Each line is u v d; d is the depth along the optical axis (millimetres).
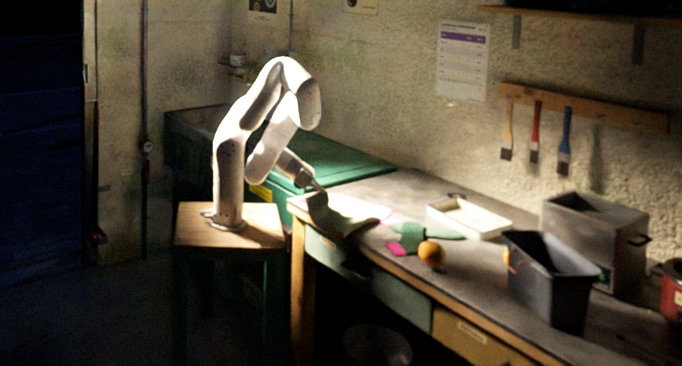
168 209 3327
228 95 3469
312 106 1717
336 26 2642
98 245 3128
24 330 2587
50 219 3718
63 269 3100
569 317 1259
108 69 3063
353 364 1809
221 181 1772
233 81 3410
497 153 1966
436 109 2181
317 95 1711
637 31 1582
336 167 2218
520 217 1823
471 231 1687
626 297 1382
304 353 1961
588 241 1412
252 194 2298
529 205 1874
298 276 1948
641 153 1592
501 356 1297
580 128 1728
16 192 4153
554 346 1200
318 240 1838
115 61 3080
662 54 1538
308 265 1934
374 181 2120
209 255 1679
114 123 3109
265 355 1991
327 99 2713
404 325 2257
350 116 2585
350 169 2197
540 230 1432
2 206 3912
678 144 1514
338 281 2690
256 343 2509
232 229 1764
